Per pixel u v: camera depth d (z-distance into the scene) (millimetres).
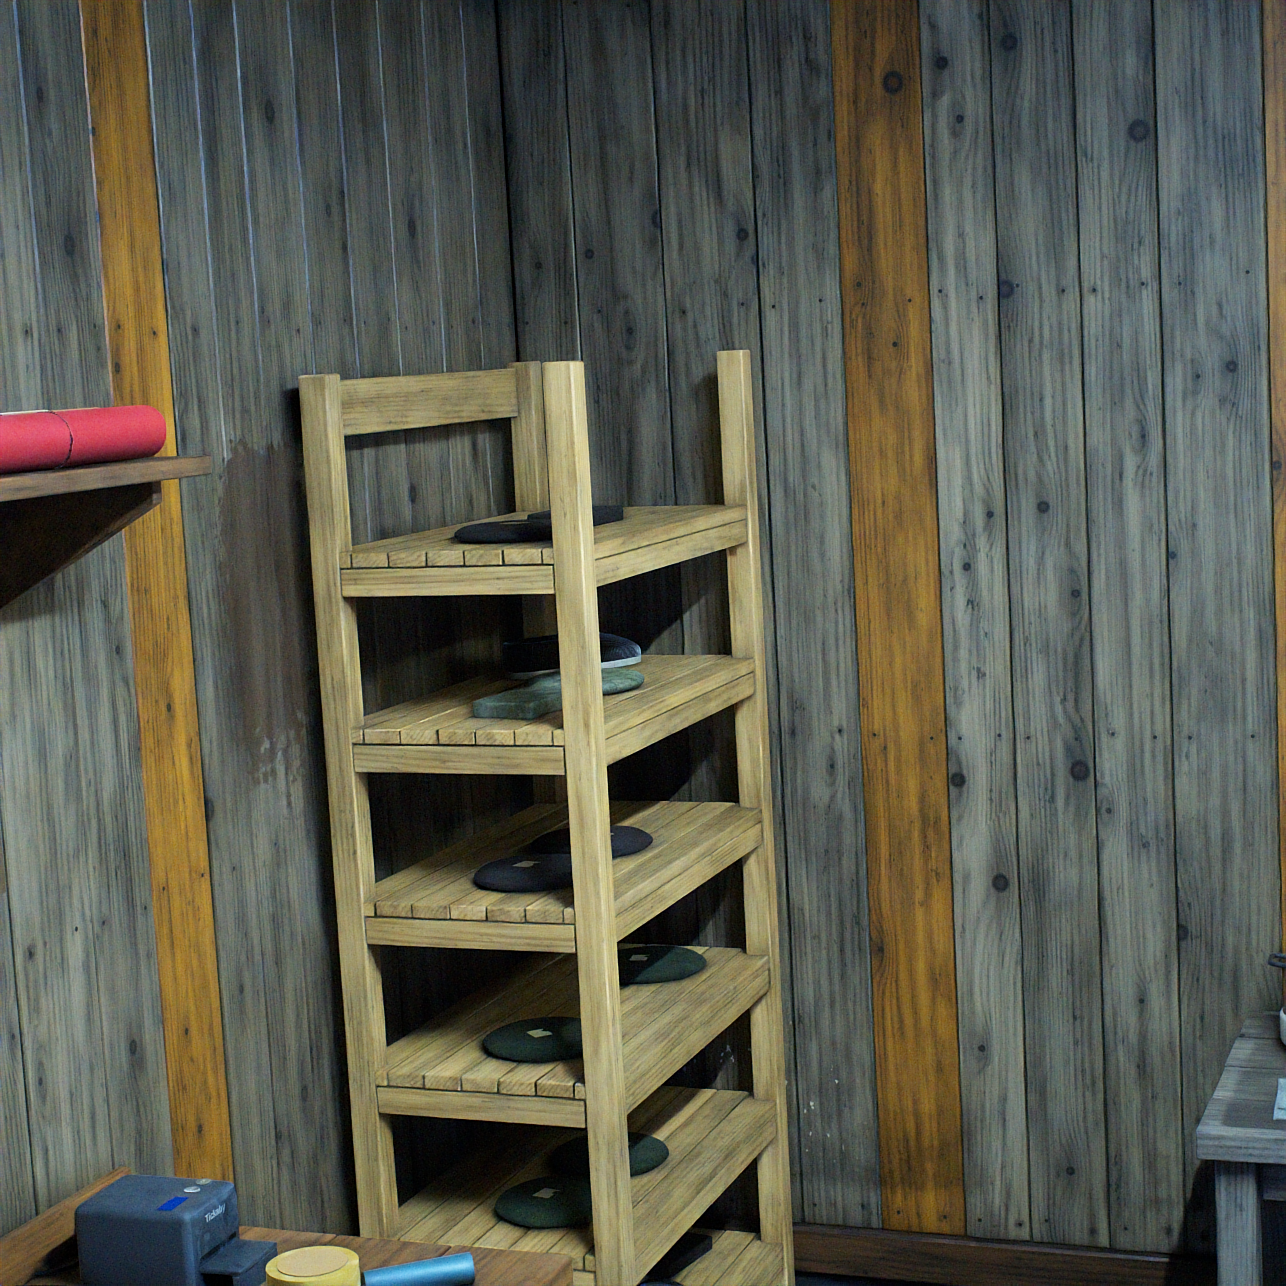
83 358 2894
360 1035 3422
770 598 3997
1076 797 3856
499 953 4018
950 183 3794
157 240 3050
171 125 3082
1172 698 3778
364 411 3462
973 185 3781
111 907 2943
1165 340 3706
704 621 4045
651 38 3948
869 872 4000
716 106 3915
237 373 3233
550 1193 3532
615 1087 3294
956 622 3888
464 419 3779
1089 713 3830
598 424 4066
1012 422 3810
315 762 3428
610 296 4026
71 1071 2861
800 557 3968
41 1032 2805
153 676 3035
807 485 3947
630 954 3915
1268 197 3623
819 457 3933
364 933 3398
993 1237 4010
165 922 3058
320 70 3453
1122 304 3721
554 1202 3497
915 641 3917
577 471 3183
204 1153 3142
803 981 4070
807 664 3990
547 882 3385
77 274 2883
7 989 2747
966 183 3785
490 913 3322
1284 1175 3237
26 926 2779
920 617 3908
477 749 3292
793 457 3949
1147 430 3734
